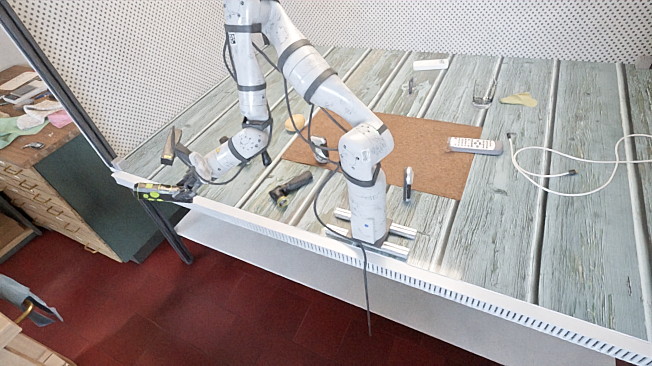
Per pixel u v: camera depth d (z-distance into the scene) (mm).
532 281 805
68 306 1804
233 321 1607
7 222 2082
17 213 2085
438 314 1256
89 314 1751
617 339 698
